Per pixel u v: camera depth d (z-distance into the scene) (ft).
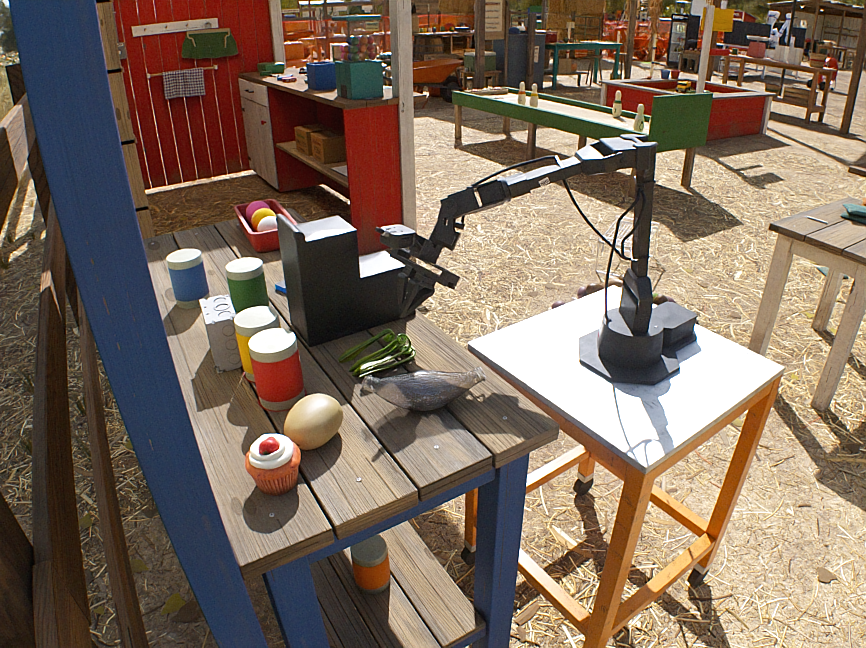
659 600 4.783
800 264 11.100
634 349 3.665
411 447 2.765
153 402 1.686
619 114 16.658
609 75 40.608
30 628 1.859
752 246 11.903
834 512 5.524
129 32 13.659
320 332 3.548
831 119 27.761
